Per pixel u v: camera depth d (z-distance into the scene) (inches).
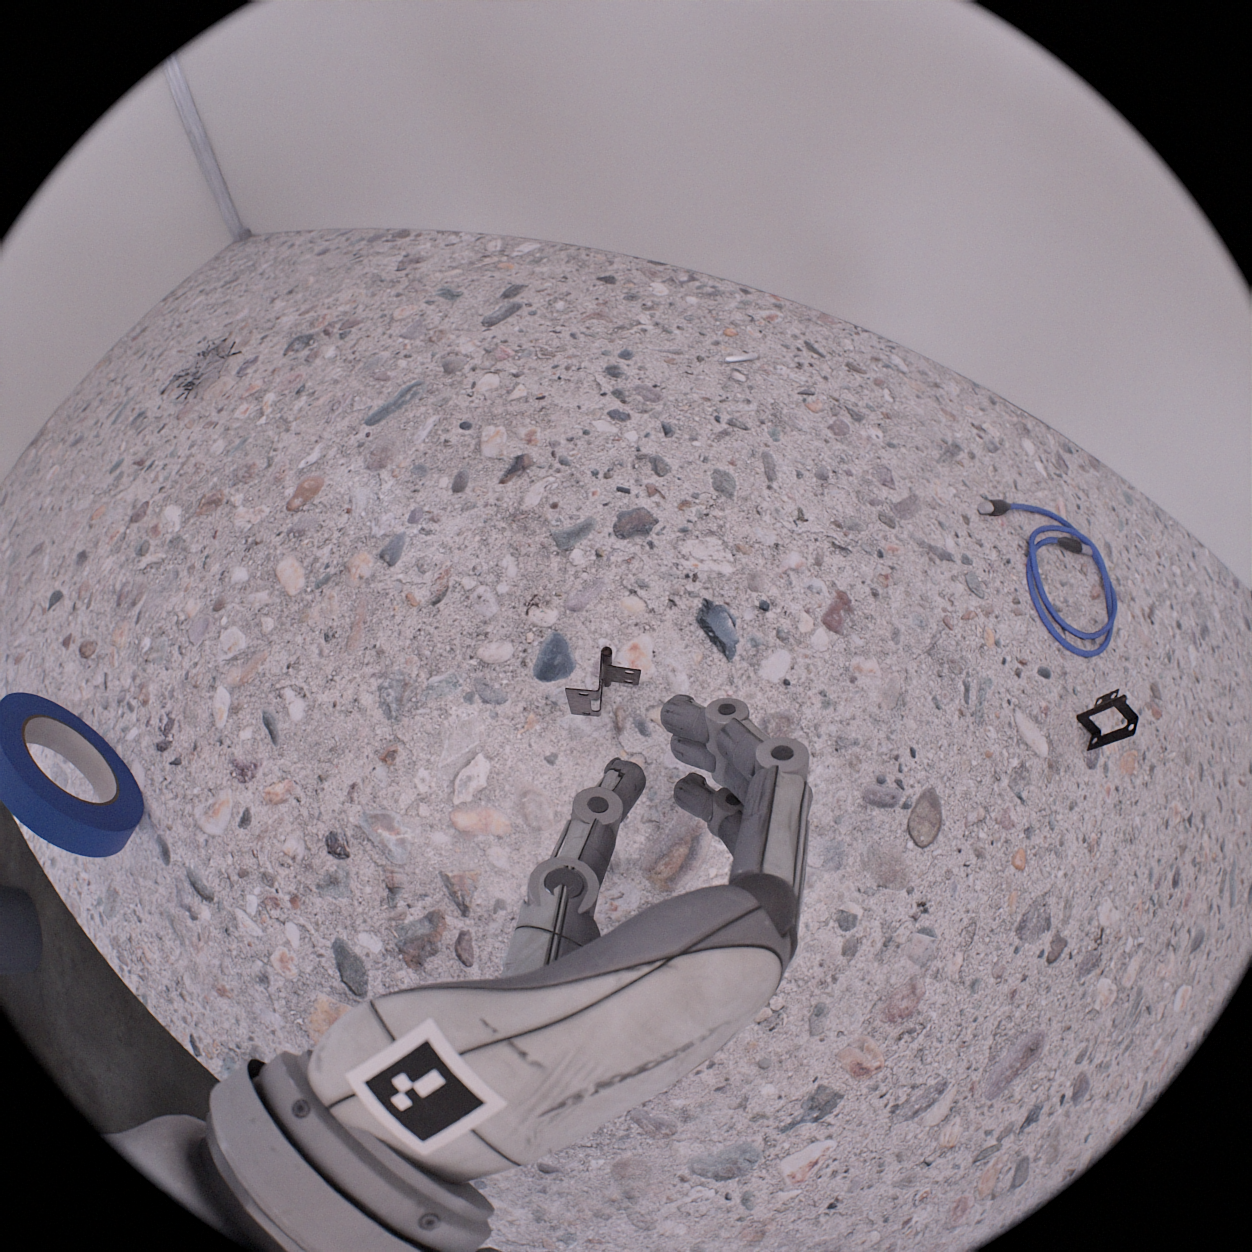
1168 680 11.59
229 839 9.86
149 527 13.55
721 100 11.53
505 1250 5.93
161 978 8.10
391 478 13.99
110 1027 27.35
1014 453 15.19
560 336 16.58
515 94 13.24
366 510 13.55
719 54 9.90
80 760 9.01
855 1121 7.41
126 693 11.18
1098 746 10.31
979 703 11.45
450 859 10.06
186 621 12.14
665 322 17.01
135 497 14.15
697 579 12.73
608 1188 6.92
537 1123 2.57
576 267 18.72
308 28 10.08
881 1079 7.83
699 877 10.00
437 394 15.40
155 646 11.80
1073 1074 6.91
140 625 12.06
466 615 12.29
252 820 10.10
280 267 20.61
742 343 16.61
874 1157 6.88
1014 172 8.95
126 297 18.56
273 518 13.51
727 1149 7.34
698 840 10.31
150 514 13.78
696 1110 7.82
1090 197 7.90
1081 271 10.23
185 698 11.23
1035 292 12.05
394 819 10.35
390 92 13.66
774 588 12.66
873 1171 6.69
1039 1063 7.32
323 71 12.48
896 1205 6.07
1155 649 12.07
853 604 12.52
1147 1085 5.94
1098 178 7.18
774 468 14.22
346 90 13.56
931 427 15.35
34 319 13.28
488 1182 6.88
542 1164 7.18
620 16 9.38
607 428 14.71
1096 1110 6.11
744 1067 8.23
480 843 10.22
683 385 15.55
